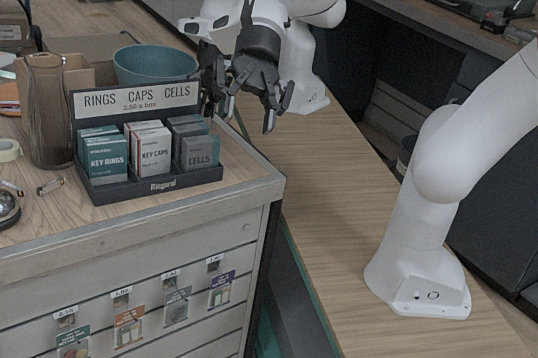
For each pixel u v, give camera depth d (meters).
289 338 1.497
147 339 1.200
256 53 0.858
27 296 0.940
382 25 2.852
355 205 1.376
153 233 0.981
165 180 0.999
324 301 1.087
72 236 0.885
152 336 1.205
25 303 0.946
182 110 1.083
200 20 1.127
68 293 0.990
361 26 2.764
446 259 1.093
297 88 1.717
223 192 1.043
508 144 0.885
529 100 0.836
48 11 3.890
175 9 3.679
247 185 1.074
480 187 2.005
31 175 1.000
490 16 1.845
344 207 1.362
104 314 1.076
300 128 1.673
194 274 1.172
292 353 1.473
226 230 1.153
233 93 0.824
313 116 1.753
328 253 1.208
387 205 1.397
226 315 1.333
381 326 1.056
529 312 2.062
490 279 2.167
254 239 1.230
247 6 0.881
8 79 1.283
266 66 0.872
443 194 0.882
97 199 0.945
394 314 1.088
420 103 2.807
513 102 0.846
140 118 1.044
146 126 1.024
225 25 0.896
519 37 1.816
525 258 1.927
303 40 1.648
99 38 1.363
